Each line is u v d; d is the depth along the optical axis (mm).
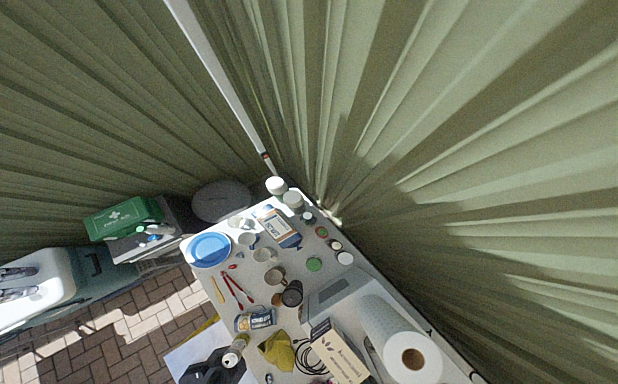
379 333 352
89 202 958
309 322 507
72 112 581
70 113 576
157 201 1066
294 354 657
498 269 395
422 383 298
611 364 333
